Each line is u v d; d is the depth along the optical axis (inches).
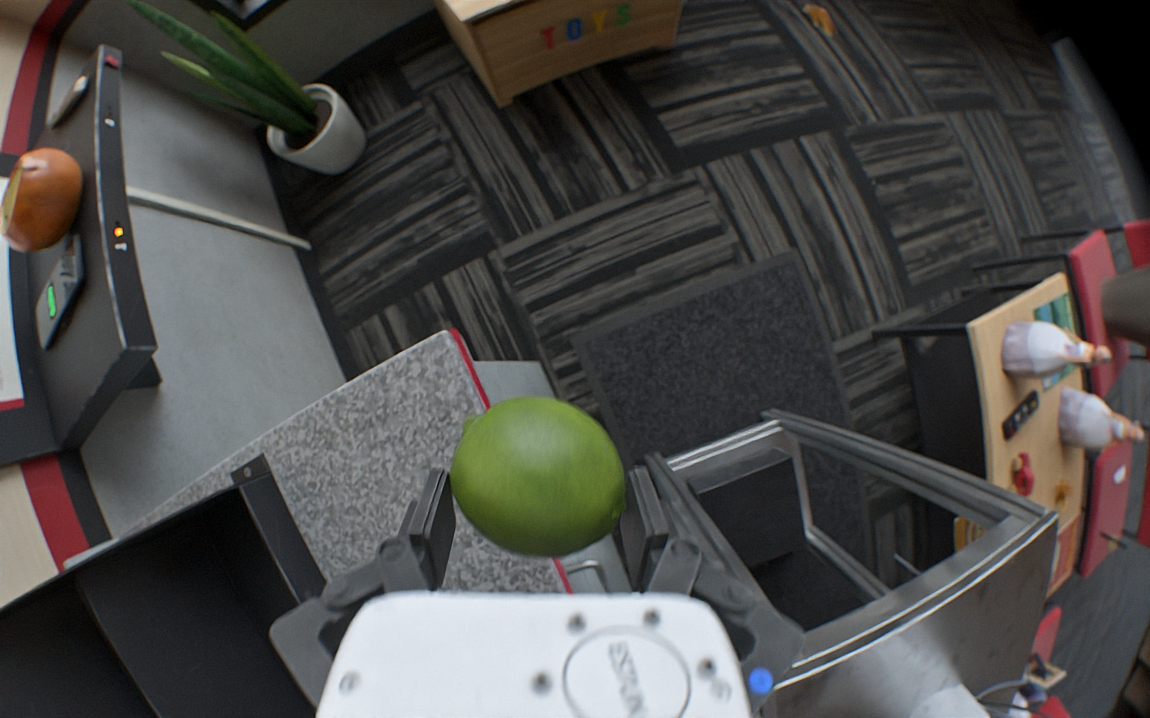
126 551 10.05
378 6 29.96
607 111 36.46
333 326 46.96
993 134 19.23
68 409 13.25
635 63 33.95
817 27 25.27
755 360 39.19
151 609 10.13
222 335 29.52
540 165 39.69
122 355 11.65
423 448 11.27
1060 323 13.55
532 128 38.74
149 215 23.61
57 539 13.29
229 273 32.07
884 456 18.90
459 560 11.78
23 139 11.25
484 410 10.99
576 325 42.97
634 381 42.72
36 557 11.87
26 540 11.60
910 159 27.29
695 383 41.28
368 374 11.18
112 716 9.41
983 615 7.87
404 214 44.05
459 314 45.37
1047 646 17.30
